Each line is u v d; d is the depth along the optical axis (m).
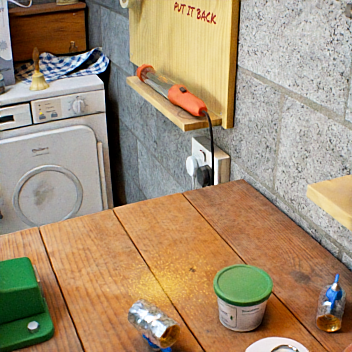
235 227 0.929
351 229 0.619
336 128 0.787
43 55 1.926
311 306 0.752
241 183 1.079
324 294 0.723
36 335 0.637
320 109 0.813
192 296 0.756
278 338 0.688
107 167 1.981
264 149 1.002
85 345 0.650
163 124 1.487
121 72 1.765
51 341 0.648
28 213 1.857
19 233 0.864
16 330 0.640
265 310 0.739
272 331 0.701
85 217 0.926
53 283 0.755
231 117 1.075
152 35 1.344
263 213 0.978
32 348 0.633
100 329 0.679
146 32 1.382
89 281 0.767
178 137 1.401
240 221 0.948
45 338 0.644
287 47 0.844
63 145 1.793
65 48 2.061
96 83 1.769
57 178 1.849
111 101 1.982
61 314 0.697
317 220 0.898
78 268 0.792
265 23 0.883
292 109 0.881
